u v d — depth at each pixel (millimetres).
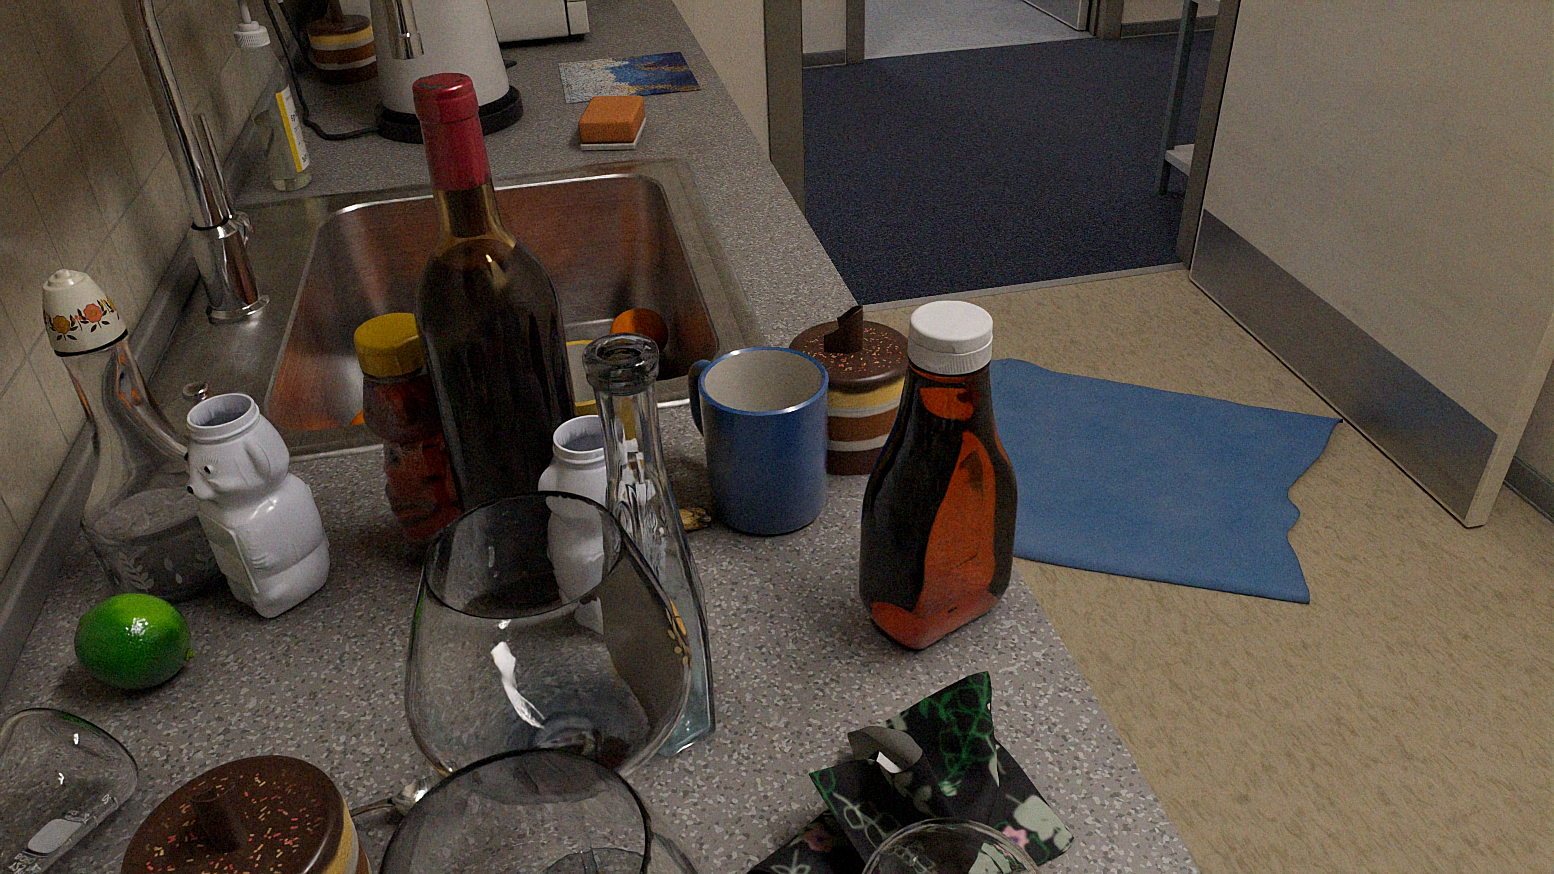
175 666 604
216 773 469
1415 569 1973
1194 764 1642
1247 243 2623
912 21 5154
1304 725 1694
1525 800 1567
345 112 1443
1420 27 1992
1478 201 1917
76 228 827
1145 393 2445
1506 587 1927
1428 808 1563
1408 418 2163
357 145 1336
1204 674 1787
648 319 1200
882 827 496
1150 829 518
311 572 653
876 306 2852
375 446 797
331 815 449
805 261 1030
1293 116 2388
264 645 638
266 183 1243
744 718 582
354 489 760
